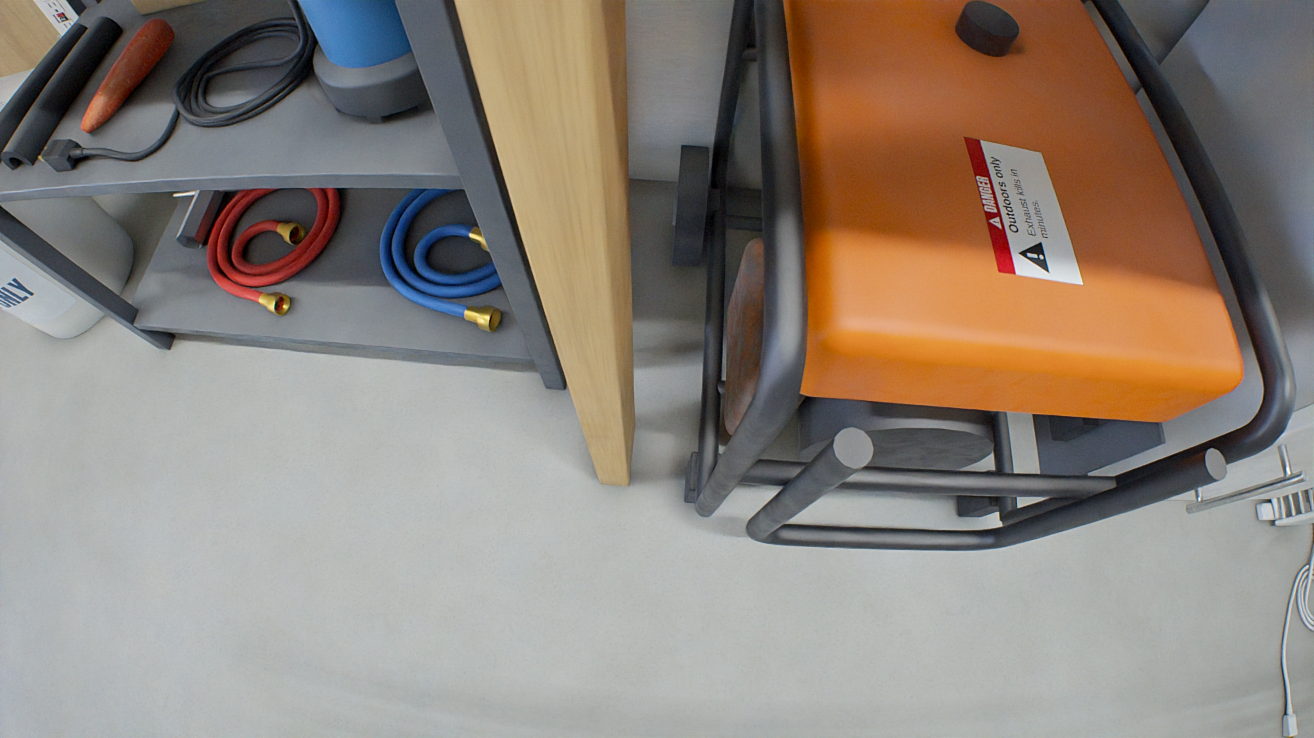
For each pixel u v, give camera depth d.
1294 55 0.355
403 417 0.806
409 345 0.742
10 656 0.619
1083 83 0.417
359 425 0.800
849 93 0.391
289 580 0.707
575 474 0.777
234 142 0.436
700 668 0.677
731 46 0.676
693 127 0.857
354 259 0.797
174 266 0.797
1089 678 0.651
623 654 0.684
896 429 0.473
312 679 0.656
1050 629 0.683
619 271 0.333
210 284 0.782
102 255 0.832
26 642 0.632
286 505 0.749
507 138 0.198
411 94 0.417
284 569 0.713
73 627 0.652
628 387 0.542
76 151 0.421
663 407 0.816
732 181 0.963
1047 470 0.561
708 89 0.785
